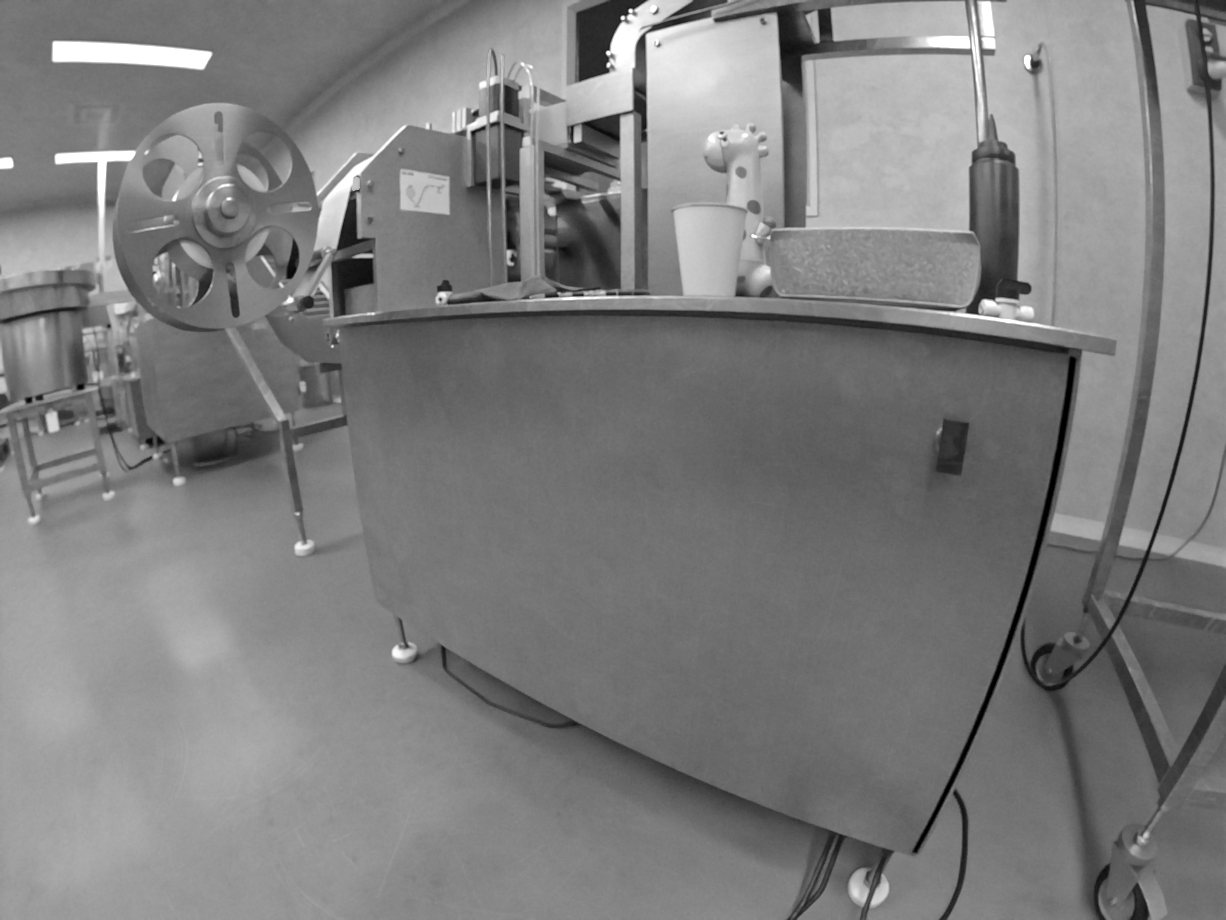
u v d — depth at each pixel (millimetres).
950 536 353
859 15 1434
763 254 522
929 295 376
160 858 451
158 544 1404
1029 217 1325
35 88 1624
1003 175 354
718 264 436
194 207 450
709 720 536
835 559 416
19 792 428
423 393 688
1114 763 552
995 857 484
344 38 2651
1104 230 1165
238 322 539
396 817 623
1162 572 1088
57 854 375
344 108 3355
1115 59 930
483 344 597
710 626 506
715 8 545
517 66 2368
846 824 461
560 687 669
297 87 3196
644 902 520
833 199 1732
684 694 547
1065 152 1172
